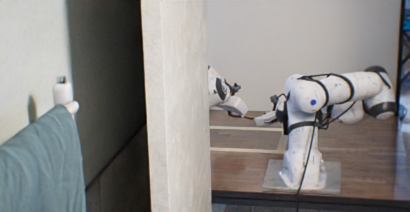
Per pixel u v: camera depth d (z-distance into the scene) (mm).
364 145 3341
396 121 3646
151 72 1494
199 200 2127
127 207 2028
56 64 1548
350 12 3630
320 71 3741
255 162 3176
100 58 1801
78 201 1372
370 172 3044
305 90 2784
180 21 1721
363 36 3653
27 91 1420
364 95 2885
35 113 1458
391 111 2940
